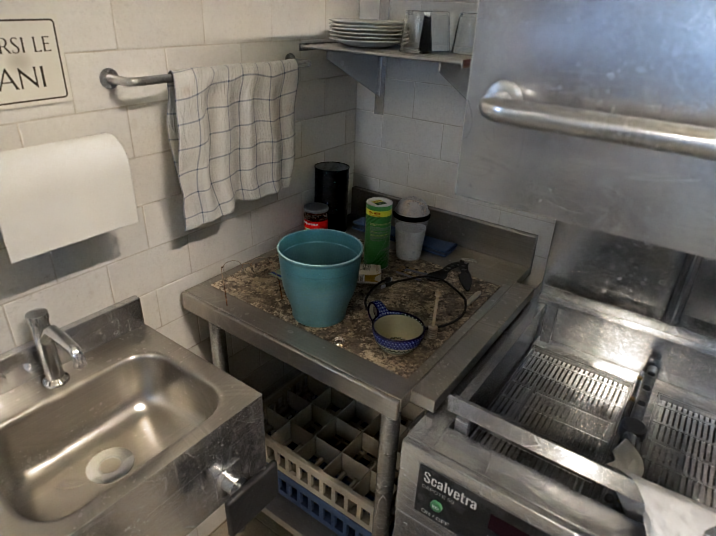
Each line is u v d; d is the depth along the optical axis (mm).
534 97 588
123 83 908
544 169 610
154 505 813
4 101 814
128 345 1079
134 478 782
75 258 996
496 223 1441
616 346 1233
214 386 978
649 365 1201
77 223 840
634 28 507
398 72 1455
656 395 1151
